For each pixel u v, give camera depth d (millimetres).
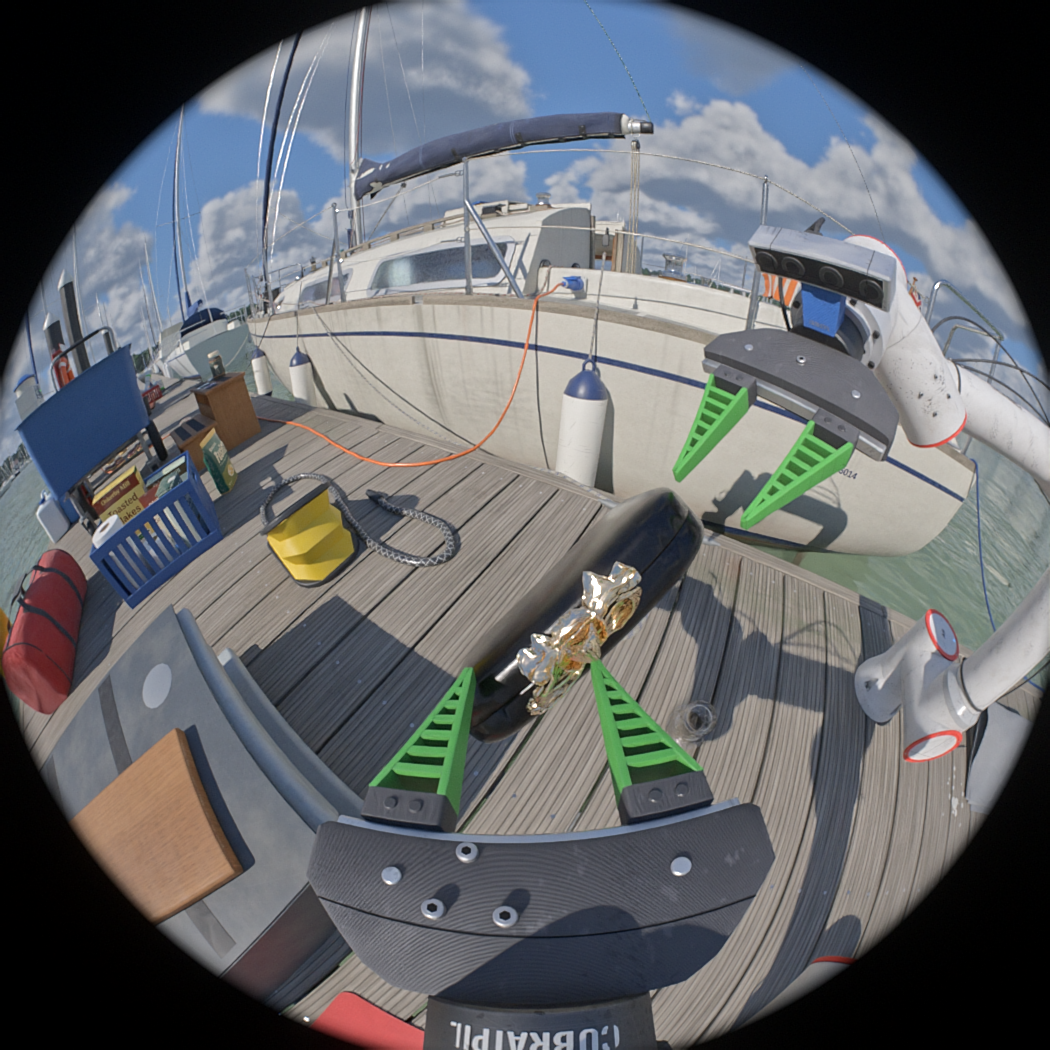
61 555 412
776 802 325
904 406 163
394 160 1705
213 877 100
